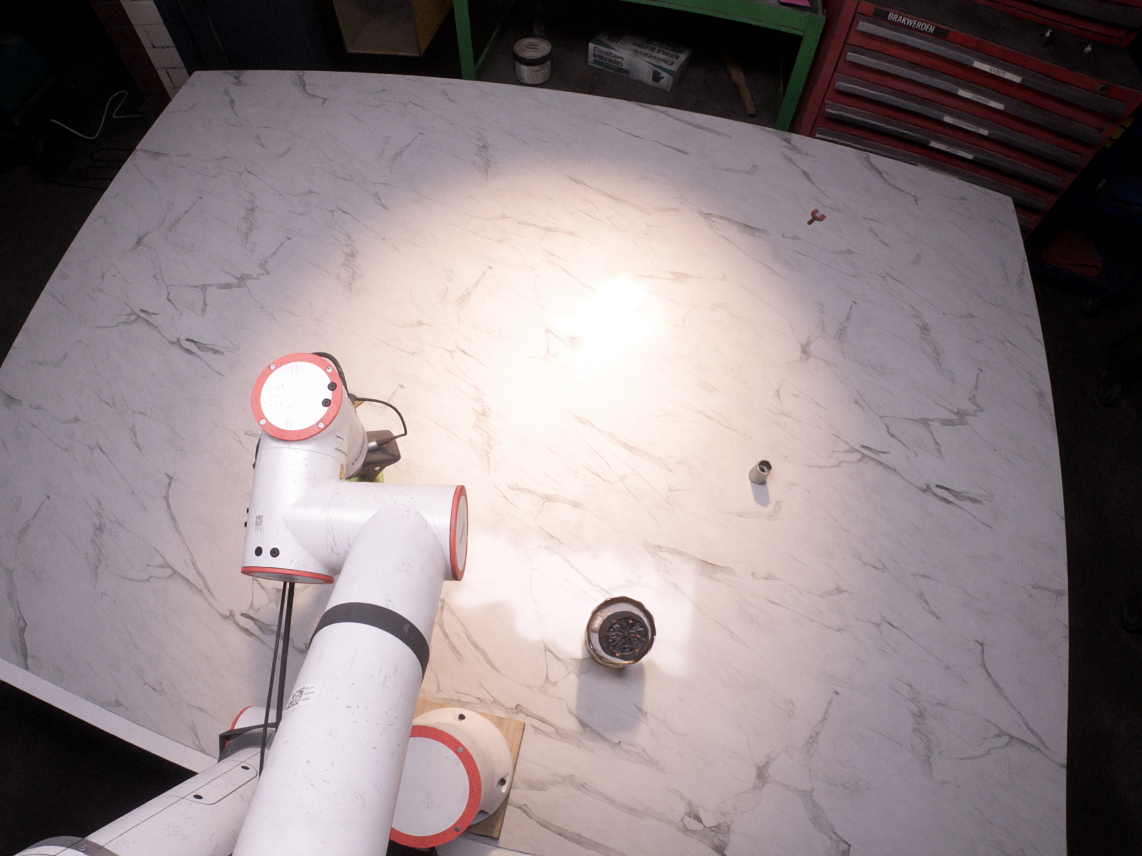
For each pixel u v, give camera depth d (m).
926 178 1.176
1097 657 1.428
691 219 1.104
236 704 0.768
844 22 1.071
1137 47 1.272
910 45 1.067
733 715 0.776
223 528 0.868
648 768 0.749
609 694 0.788
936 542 0.868
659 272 1.054
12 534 0.849
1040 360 1.002
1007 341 1.016
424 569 0.454
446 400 0.954
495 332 1.003
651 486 0.903
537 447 0.925
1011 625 0.813
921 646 0.807
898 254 1.086
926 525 0.879
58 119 2.069
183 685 0.774
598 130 1.196
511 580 0.847
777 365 0.985
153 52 1.434
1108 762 1.310
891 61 1.103
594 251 1.070
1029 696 0.768
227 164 1.168
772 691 0.788
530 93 1.242
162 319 1.015
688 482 0.906
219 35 1.492
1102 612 1.480
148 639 0.797
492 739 0.712
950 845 0.689
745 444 0.930
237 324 1.009
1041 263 1.773
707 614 0.830
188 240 1.087
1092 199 1.482
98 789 1.279
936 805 0.714
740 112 1.517
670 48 1.521
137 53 1.440
